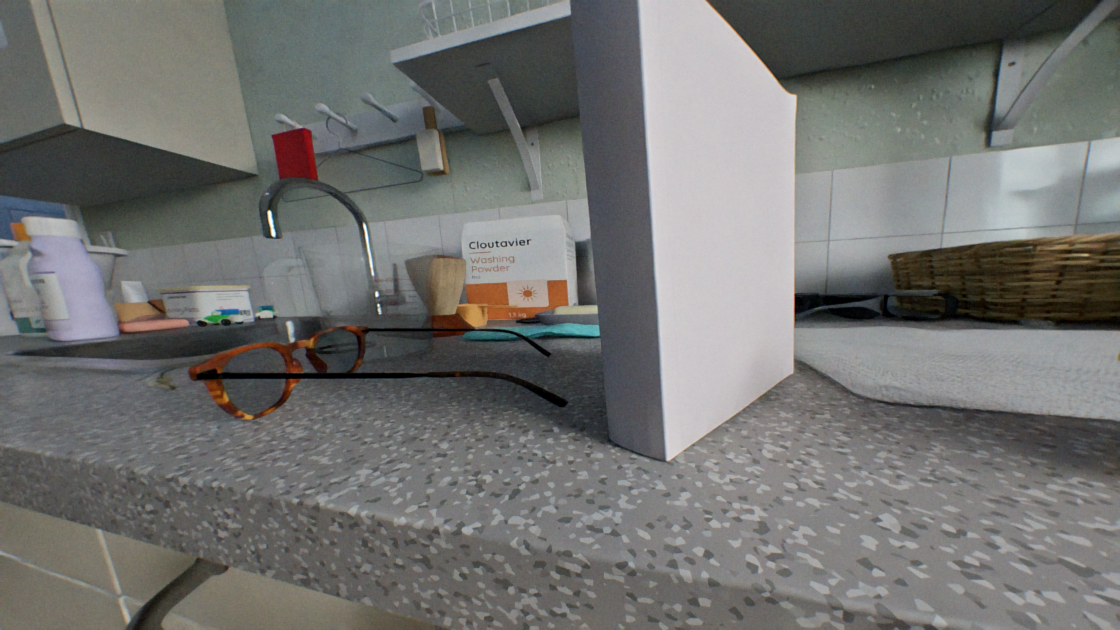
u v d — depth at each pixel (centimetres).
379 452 11.8
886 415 13.1
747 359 14.1
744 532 7.4
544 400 16.4
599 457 10.8
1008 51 46.4
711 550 6.9
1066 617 5.3
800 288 58.0
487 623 8.0
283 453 12.0
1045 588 5.8
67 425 15.7
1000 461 9.7
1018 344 23.0
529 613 7.6
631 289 9.9
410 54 45.4
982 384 16.0
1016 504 7.9
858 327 34.7
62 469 12.7
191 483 10.5
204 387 21.5
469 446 11.9
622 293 10.2
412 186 75.7
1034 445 10.5
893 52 48.4
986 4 40.3
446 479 9.9
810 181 55.0
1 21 58.4
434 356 28.5
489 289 58.3
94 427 15.3
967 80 48.3
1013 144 48.2
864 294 39.1
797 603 5.9
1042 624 5.2
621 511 8.2
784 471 9.6
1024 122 47.5
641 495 8.8
